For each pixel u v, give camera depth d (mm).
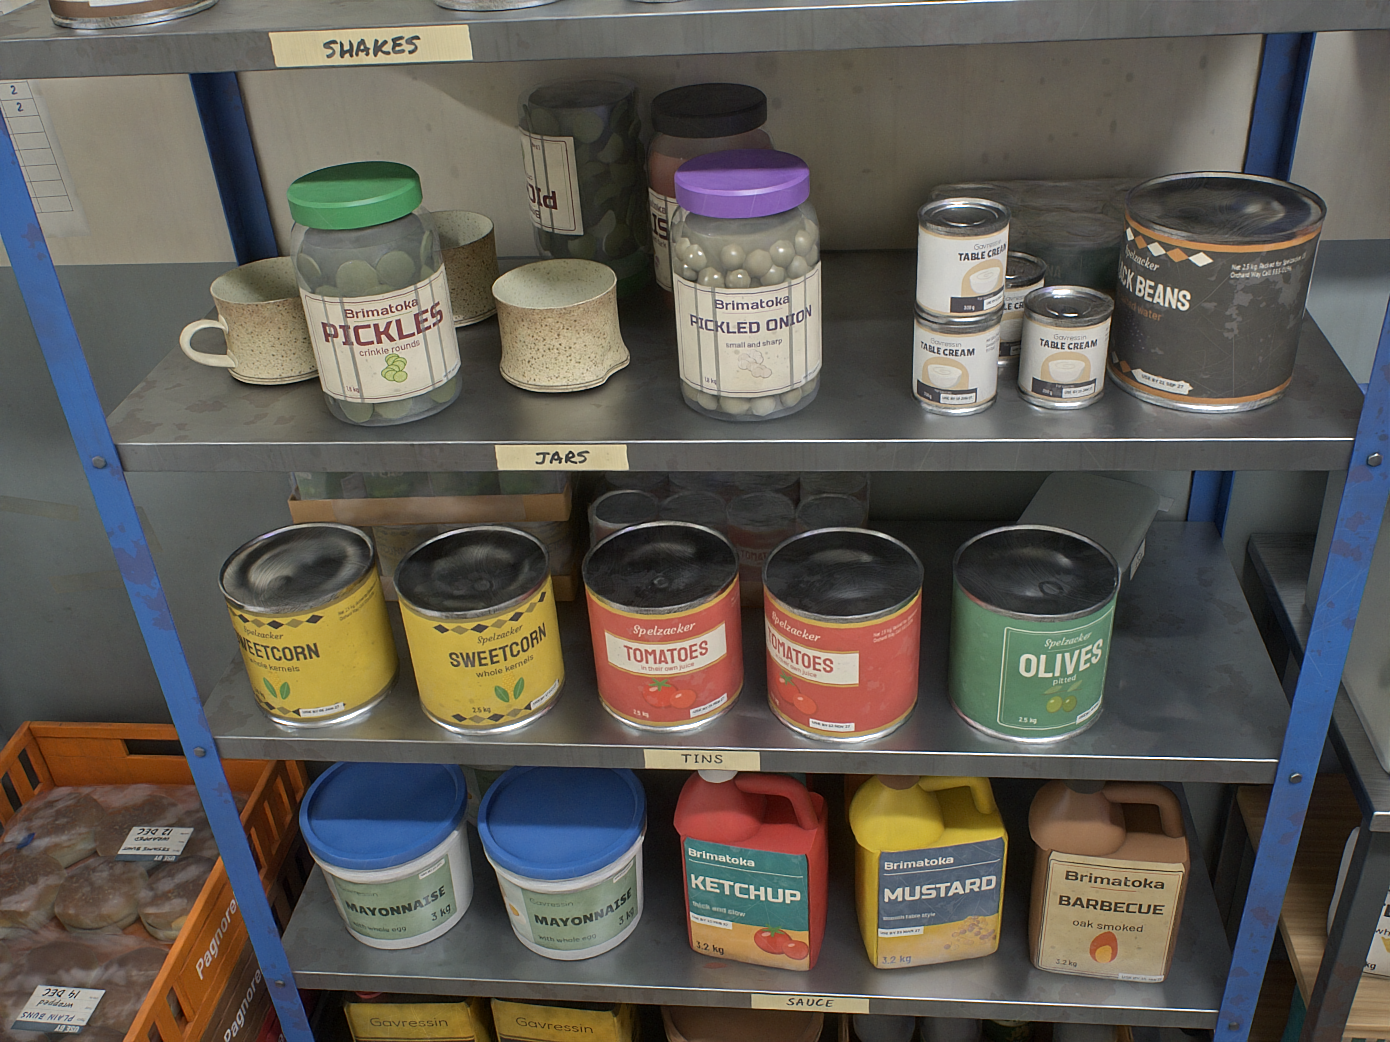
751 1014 1683
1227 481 1532
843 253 1443
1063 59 1323
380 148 1441
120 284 1561
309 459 1168
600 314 1186
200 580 1791
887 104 1364
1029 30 918
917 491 1608
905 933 1477
